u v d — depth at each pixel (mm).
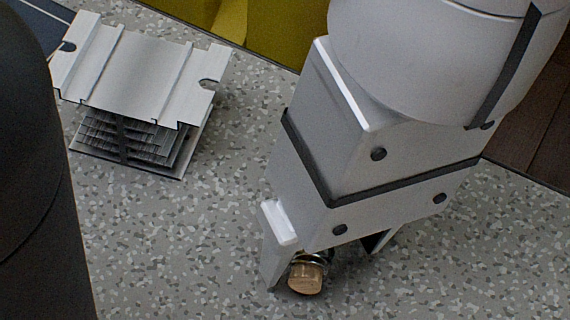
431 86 333
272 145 547
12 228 263
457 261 513
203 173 535
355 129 364
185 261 505
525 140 1715
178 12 934
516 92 344
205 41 586
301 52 869
